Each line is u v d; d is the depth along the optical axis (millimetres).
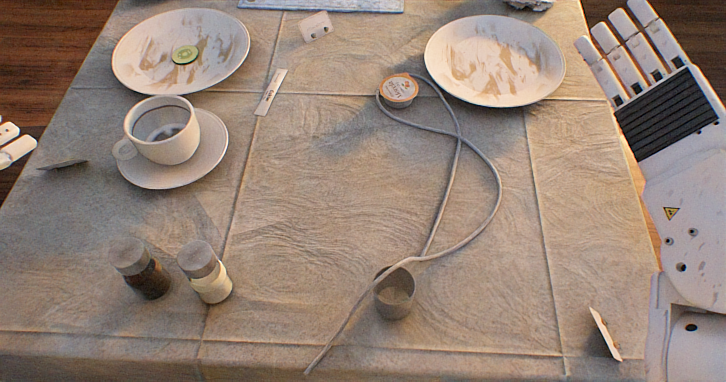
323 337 554
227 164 695
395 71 798
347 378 548
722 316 387
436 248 615
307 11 890
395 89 743
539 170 681
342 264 604
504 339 550
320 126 733
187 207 655
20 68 1941
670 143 442
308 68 805
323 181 676
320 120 740
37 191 673
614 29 2022
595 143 707
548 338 550
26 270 606
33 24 2097
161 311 574
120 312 574
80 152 711
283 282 592
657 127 452
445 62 792
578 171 679
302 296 582
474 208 648
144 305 578
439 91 764
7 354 551
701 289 362
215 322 566
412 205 651
